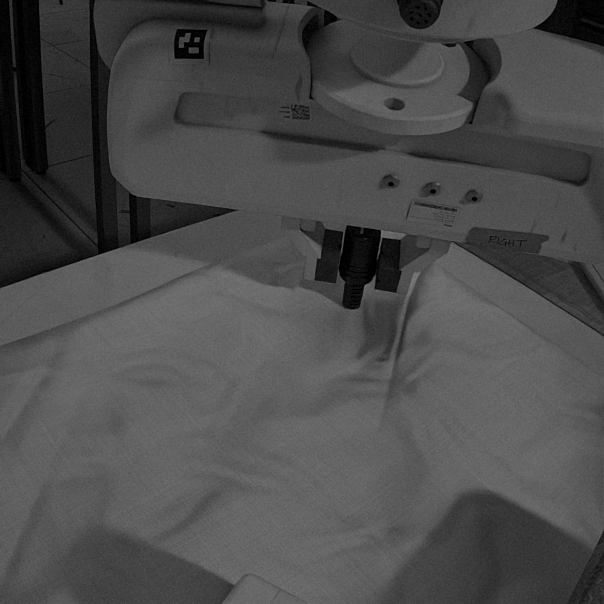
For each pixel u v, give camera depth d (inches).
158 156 9.79
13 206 71.92
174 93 8.88
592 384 11.54
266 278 13.06
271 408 10.36
